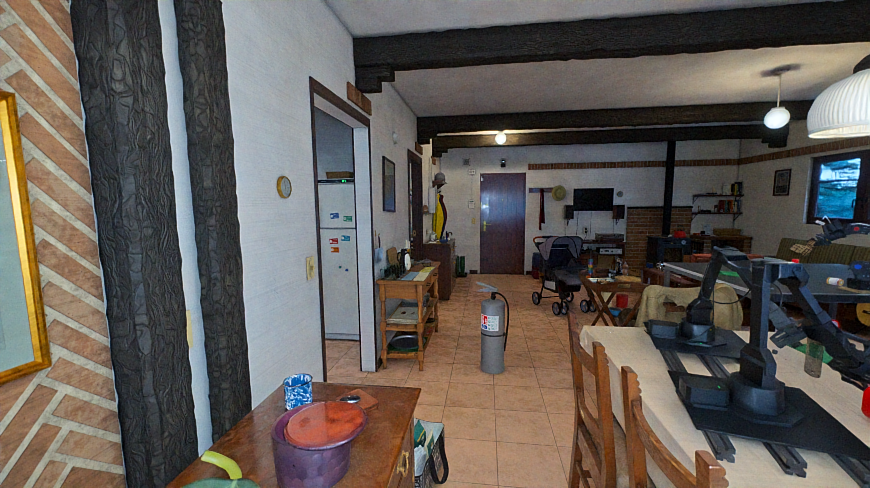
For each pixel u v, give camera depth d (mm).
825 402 1223
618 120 4628
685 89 3882
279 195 1679
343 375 3109
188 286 1169
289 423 837
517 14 2311
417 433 1974
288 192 1736
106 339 905
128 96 850
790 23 2220
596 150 7007
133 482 951
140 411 927
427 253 5512
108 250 880
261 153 1544
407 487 1188
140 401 921
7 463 718
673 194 6912
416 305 3616
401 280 3092
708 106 4472
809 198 5290
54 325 793
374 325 3115
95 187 862
